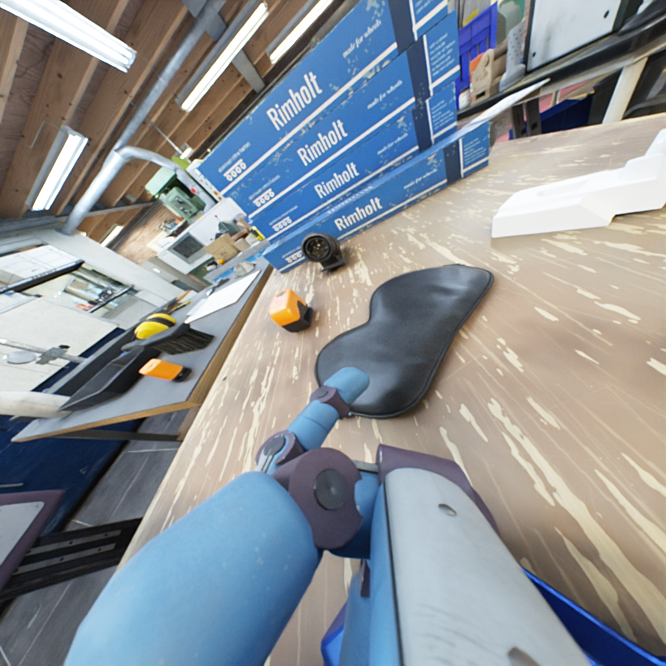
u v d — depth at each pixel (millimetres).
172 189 2931
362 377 103
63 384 623
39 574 362
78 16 1303
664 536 61
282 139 372
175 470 189
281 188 439
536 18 816
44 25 1230
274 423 170
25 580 350
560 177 218
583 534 68
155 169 3797
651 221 133
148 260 5947
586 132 260
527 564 69
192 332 369
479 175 334
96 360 710
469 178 346
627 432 78
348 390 96
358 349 167
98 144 2413
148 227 5443
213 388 265
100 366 711
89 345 1791
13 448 1293
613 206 143
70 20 1281
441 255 224
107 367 582
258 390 214
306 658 77
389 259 279
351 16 269
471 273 166
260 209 476
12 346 597
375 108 341
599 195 143
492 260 180
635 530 64
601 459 77
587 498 72
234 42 2152
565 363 102
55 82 1719
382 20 272
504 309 140
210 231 3238
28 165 2195
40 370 1504
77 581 989
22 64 1556
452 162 338
